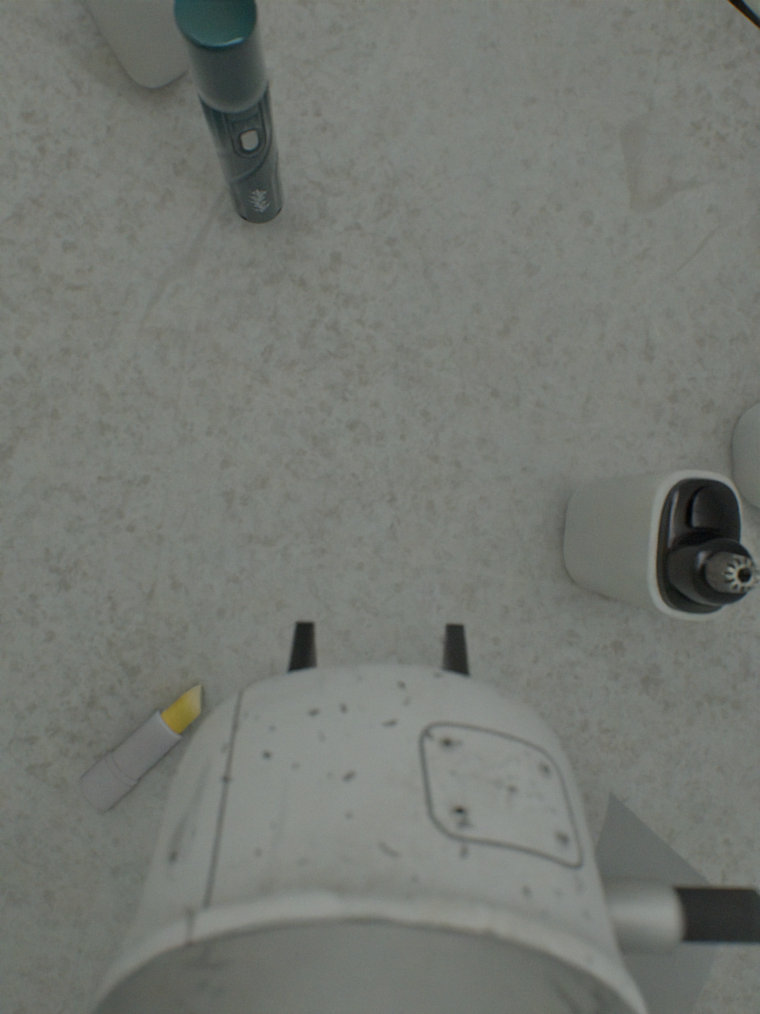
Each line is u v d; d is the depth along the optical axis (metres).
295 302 0.352
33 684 0.342
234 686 0.349
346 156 0.355
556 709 0.359
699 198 0.367
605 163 0.364
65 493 0.344
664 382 0.365
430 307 0.357
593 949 0.093
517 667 0.358
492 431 0.359
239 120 0.257
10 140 0.344
